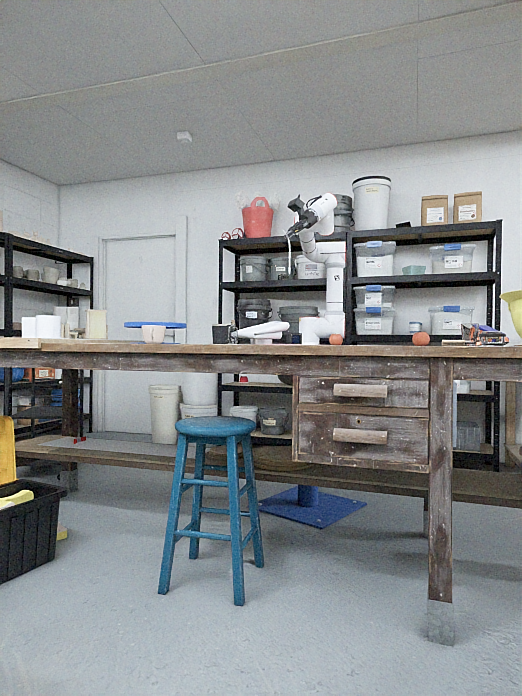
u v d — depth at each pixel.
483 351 1.416
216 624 1.557
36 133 3.837
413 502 2.790
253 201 3.984
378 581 1.850
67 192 5.046
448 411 1.464
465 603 1.705
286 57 2.774
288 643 1.463
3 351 2.015
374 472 2.080
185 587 1.789
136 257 4.855
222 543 2.184
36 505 1.902
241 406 4.250
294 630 1.528
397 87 3.107
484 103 3.311
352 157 4.111
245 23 2.510
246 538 1.809
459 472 2.100
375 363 1.534
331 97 3.231
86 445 2.573
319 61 2.831
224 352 1.676
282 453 2.228
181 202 4.627
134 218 4.792
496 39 2.639
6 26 2.572
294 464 2.102
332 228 2.296
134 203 4.792
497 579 1.885
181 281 4.578
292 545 2.169
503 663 1.392
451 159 3.864
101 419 4.939
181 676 1.317
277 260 4.033
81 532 2.305
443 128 3.680
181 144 3.996
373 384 1.536
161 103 3.331
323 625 1.557
